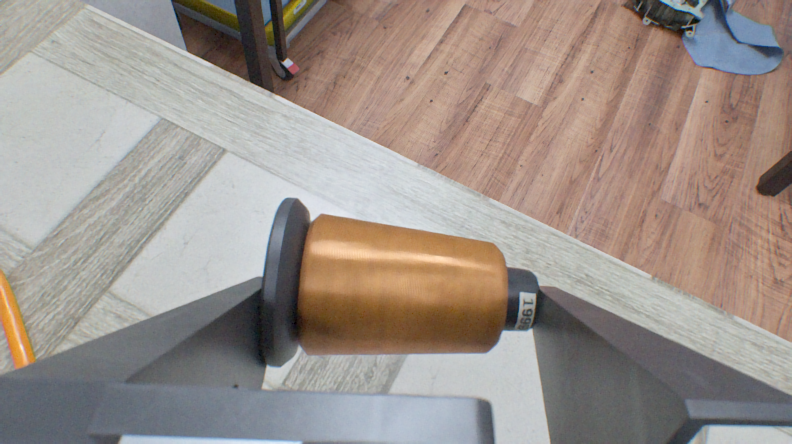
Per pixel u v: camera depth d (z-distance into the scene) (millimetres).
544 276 498
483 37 1759
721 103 1716
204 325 112
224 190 510
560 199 1492
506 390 446
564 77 1708
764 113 1713
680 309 495
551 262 505
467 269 158
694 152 1613
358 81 1624
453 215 519
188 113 547
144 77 563
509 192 1488
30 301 445
